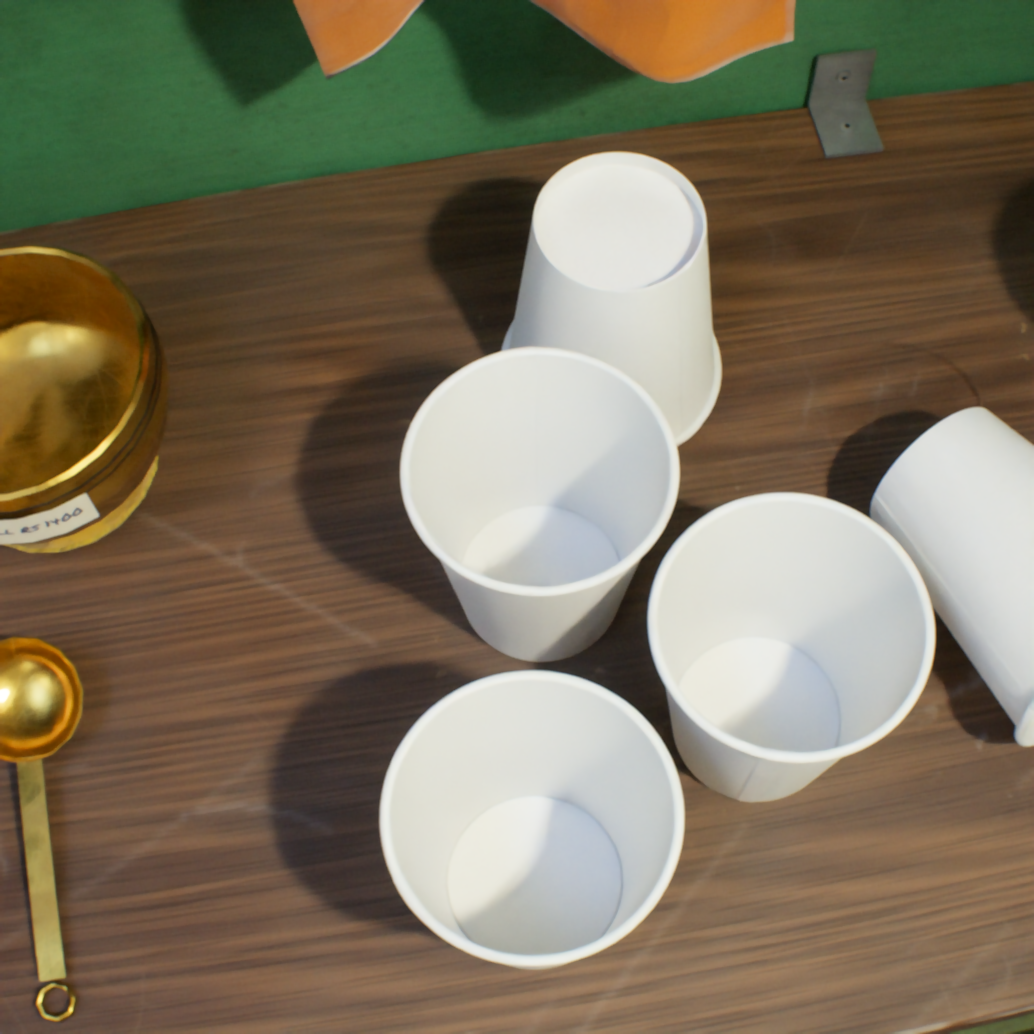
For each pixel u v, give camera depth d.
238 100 0.570
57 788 0.510
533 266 0.501
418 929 0.490
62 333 0.548
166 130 0.577
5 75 0.534
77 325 0.547
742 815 0.504
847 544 0.459
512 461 0.518
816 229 0.600
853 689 0.497
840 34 0.594
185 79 0.554
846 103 0.625
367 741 0.517
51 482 0.476
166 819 0.506
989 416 0.509
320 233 0.602
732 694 0.513
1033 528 0.473
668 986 0.481
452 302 0.588
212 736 0.518
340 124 0.593
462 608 0.536
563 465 0.521
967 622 0.486
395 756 0.420
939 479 0.494
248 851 0.501
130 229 0.605
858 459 0.558
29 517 0.482
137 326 0.500
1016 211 0.604
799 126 0.622
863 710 0.483
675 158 0.616
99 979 0.483
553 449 0.514
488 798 0.492
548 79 0.591
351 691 0.524
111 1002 0.480
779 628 0.514
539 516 0.541
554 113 0.610
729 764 0.456
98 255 0.600
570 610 0.469
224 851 0.501
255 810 0.507
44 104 0.551
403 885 0.404
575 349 0.510
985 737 0.514
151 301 0.591
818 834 0.501
